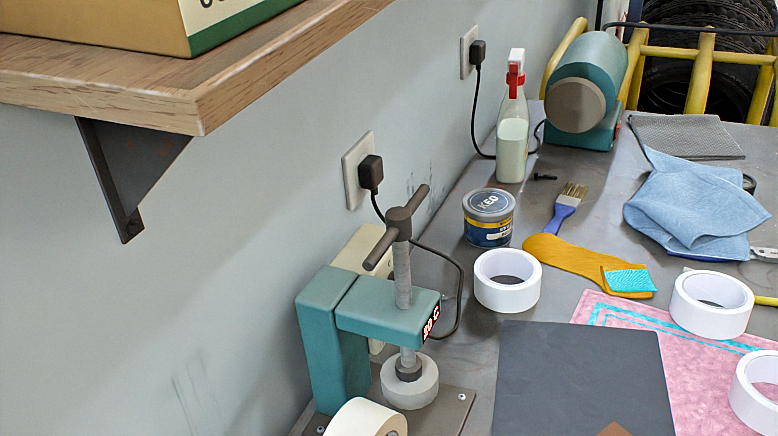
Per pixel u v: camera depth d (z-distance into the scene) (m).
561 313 0.943
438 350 0.899
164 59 0.310
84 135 0.460
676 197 1.146
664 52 1.732
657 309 0.930
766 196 1.153
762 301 0.924
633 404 0.796
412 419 0.796
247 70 0.300
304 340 0.738
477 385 0.843
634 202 1.095
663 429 0.764
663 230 1.054
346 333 0.735
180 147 0.438
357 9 0.386
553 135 1.343
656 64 2.171
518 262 0.999
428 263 1.059
